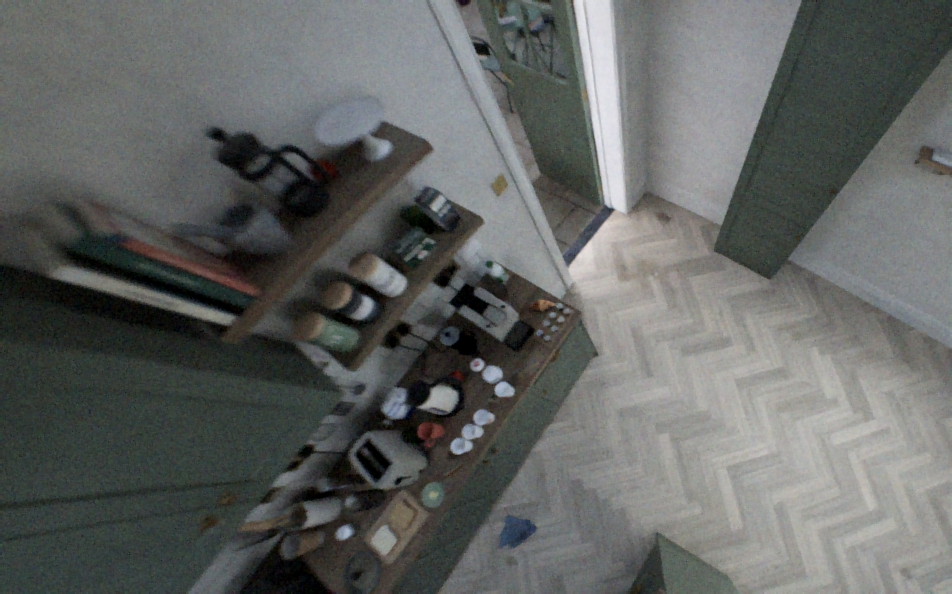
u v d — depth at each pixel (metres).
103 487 0.477
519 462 1.975
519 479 2.114
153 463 0.530
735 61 1.588
